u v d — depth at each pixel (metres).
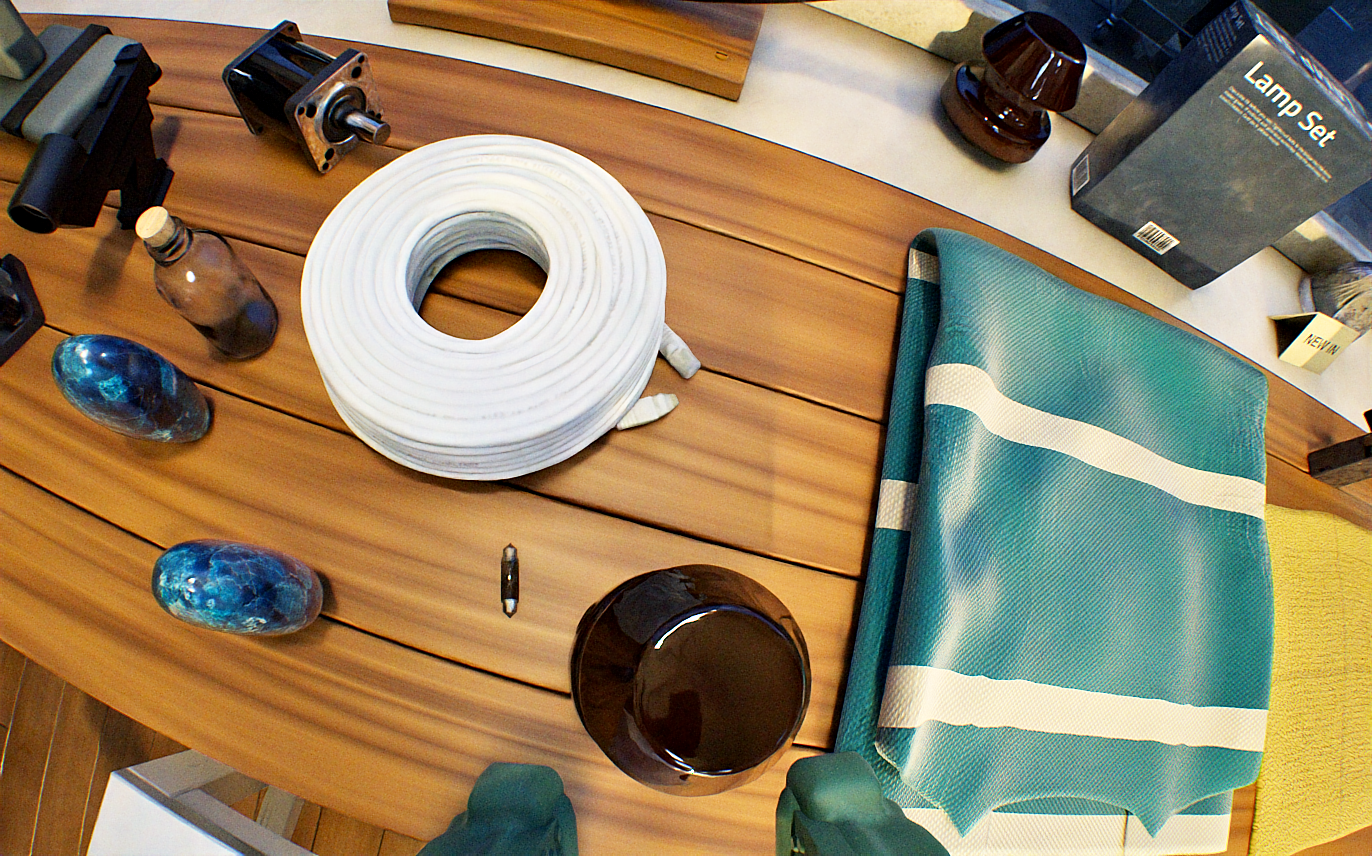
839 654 0.290
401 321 0.250
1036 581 0.299
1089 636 0.296
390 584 0.265
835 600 0.299
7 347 0.249
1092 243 0.420
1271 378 0.423
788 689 0.181
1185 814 0.275
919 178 0.402
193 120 0.323
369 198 0.263
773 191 0.373
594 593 0.281
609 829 0.247
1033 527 0.304
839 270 0.363
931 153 0.414
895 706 0.246
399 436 0.242
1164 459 0.345
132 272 0.286
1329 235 0.443
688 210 0.357
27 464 0.241
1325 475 0.385
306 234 0.312
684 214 0.355
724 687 0.179
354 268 0.252
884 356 0.348
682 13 0.391
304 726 0.237
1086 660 0.294
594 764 0.256
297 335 0.293
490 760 0.249
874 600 0.286
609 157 0.360
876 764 0.255
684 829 0.252
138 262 0.288
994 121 0.385
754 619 0.186
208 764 0.333
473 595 0.271
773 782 0.265
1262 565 0.306
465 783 0.243
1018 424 0.329
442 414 0.239
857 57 0.437
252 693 0.237
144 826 0.246
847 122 0.408
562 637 0.272
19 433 0.244
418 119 0.348
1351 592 0.367
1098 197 0.403
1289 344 0.448
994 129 0.386
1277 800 0.294
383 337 0.246
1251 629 0.295
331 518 0.269
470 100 0.359
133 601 0.236
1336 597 0.361
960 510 0.292
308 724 0.238
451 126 0.350
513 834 0.089
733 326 0.337
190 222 0.302
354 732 0.241
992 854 0.261
